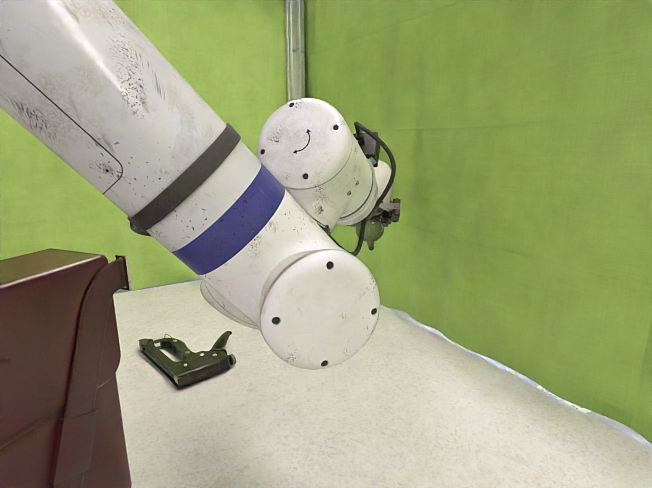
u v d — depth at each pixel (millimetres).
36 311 356
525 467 518
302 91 1206
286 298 310
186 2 1055
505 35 657
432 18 785
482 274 754
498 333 751
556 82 605
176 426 593
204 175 278
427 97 820
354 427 589
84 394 402
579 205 594
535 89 633
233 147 295
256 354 790
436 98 801
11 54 232
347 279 324
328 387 684
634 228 546
